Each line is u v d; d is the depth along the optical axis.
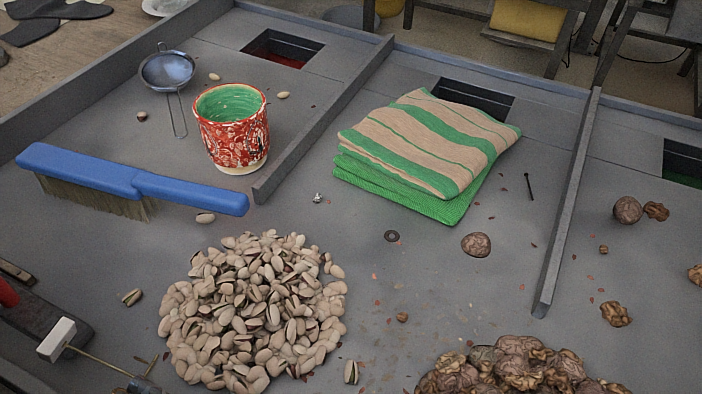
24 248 0.517
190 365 0.420
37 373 0.425
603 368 0.438
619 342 0.455
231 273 0.464
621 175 0.612
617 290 0.495
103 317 0.463
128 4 0.907
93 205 0.549
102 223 0.543
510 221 0.556
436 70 0.771
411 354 0.443
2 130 0.586
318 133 0.643
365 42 0.827
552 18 1.838
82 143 0.635
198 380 0.413
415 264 0.512
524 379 0.392
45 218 0.546
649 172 0.617
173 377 0.425
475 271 0.508
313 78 0.749
